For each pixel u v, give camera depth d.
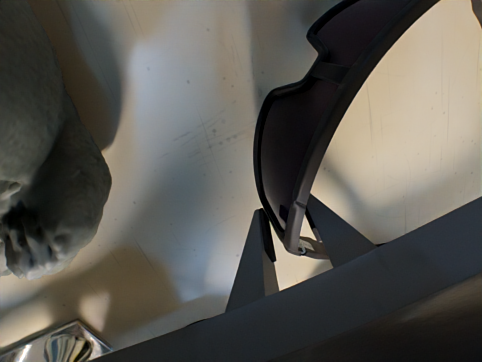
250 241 0.112
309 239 0.150
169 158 0.145
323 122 0.085
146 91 0.129
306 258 0.196
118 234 0.157
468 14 0.144
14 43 0.069
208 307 0.197
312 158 0.089
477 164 0.196
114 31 0.115
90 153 0.109
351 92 0.081
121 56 0.120
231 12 0.122
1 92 0.066
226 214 0.166
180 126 0.139
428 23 0.142
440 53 0.151
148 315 0.189
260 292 0.082
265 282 0.087
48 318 0.173
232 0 0.120
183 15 0.118
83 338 0.181
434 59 0.152
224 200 0.162
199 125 0.141
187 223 0.164
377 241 0.205
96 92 0.124
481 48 0.155
